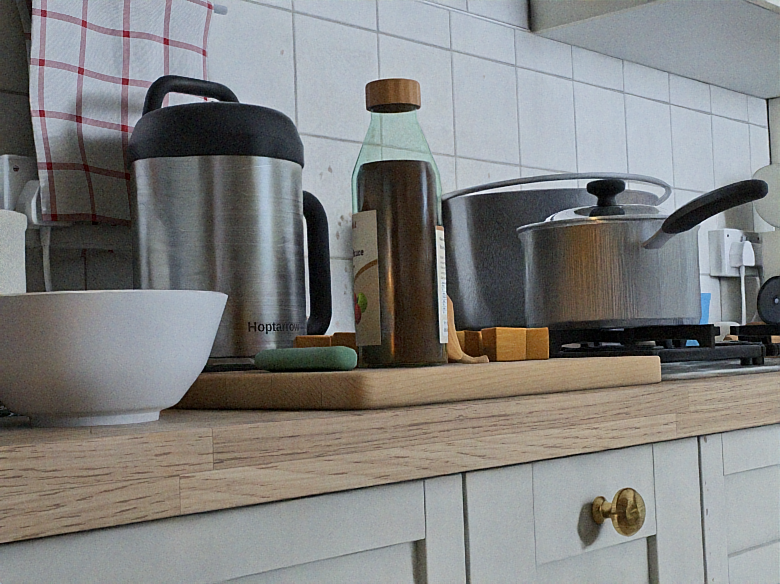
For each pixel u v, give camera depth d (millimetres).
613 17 1776
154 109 1147
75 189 1167
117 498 542
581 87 1941
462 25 1725
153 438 559
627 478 900
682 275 1128
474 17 1748
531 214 1398
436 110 1671
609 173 1388
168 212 1090
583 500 856
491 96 1765
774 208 2187
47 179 1142
